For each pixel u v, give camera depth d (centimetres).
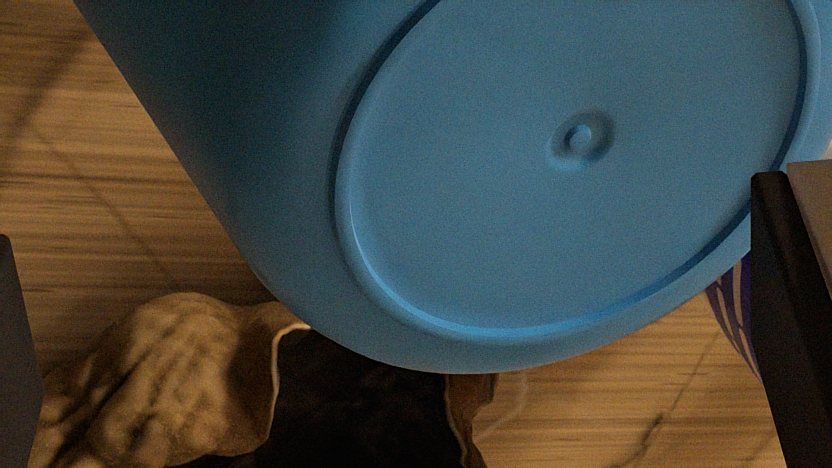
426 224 14.0
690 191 14.8
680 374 32.1
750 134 14.6
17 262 25.8
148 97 14.9
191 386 25.0
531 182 14.1
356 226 13.8
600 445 32.5
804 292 9.8
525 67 13.4
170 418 24.8
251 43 13.0
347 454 29.8
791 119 14.7
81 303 26.6
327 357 28.5
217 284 27.3
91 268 26.3
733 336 25.6
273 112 13.1
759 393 33.2
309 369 28.6
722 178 14.8
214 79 13.4
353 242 13.7
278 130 13.1
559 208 14.4
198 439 25.0
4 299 10.8
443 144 13.6
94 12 15.5
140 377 25.0
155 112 14.9
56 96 24.4
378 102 13.1
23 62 23.9
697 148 14.5
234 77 13.2
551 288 14.9
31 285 26.1
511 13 13.1
